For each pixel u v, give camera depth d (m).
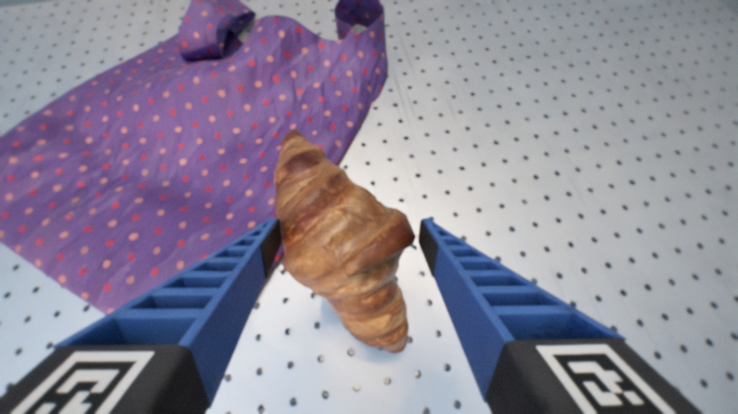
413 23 0.384
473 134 0.304
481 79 0.339
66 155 0.281
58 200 0.259
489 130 0.306
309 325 0.224
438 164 0.288
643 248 0.250
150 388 0.053
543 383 0.056
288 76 0.300
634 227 0.259
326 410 0.200
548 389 0.054
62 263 0.228
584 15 0.392
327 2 0.404
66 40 0.371
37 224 0.245
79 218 0.247
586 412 0.050
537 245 0.252
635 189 0.275
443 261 0.109
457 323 0.094
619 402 0.052
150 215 0.249
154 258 0.227
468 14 0.392
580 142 0.299
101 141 0.295
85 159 0.283
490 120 0.312
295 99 0.302
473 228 0.258
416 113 0.316
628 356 0.061
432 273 0.120
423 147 0.297
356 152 0.294
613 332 0.068
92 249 0.232
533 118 0.313
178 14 0.394
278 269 0.243
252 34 0.293
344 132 0.286
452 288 0.099
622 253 0.248
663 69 0.347
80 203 0.257
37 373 0.055
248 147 0.289
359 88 0.305
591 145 0.298
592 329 0.071
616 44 0.366
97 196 0.261
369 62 0.314
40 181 0.265
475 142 0.299
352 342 0.219
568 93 0.329
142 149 0.289
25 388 0.052
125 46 0.367
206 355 0.070
